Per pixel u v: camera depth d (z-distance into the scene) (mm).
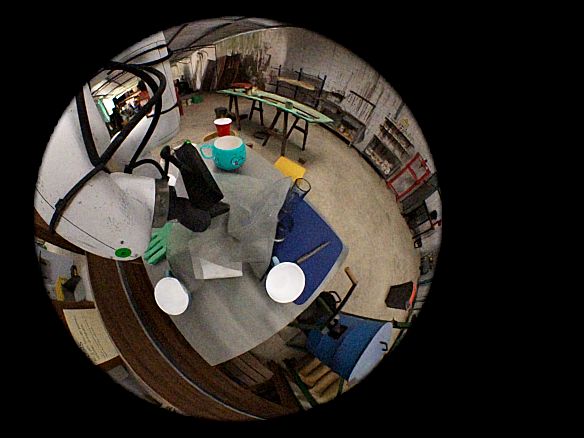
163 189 140
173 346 201
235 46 1682
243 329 234
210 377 164
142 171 209
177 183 158
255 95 1126
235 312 255
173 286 270
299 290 229
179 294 263
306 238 331
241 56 2160
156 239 302
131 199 86
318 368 330
